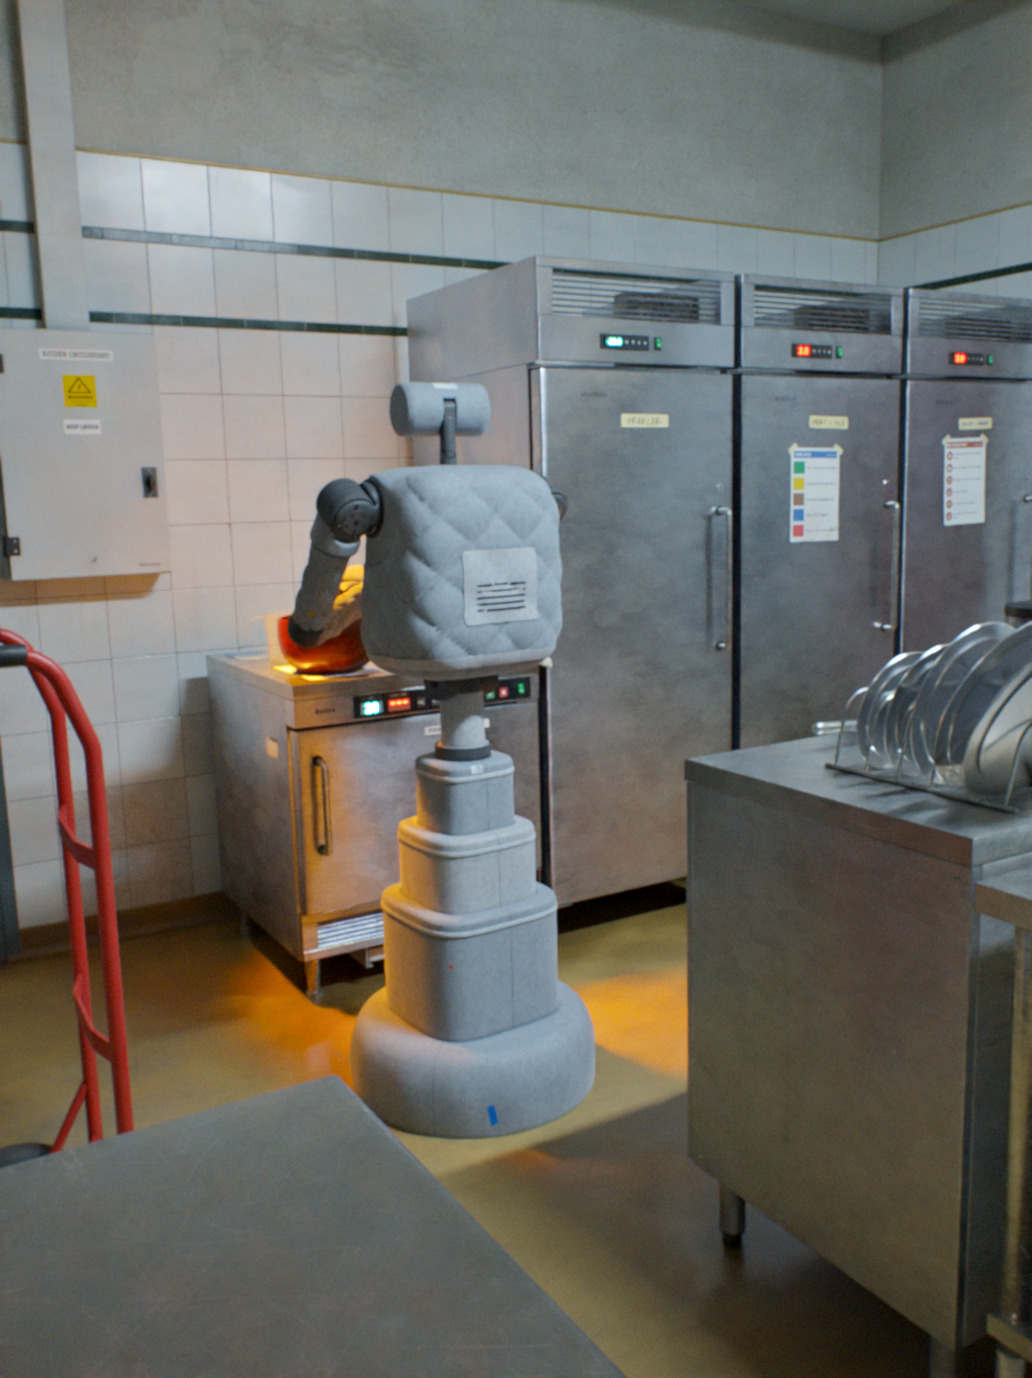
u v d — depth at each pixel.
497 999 2.646
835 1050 1.834
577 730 3.541
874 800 1.769
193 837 3.895
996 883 1.541
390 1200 0.831
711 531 3.702
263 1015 3.213
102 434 3.464
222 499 3.803
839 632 4.036
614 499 3.504
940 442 4.167
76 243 3.441
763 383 3.733
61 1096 2.802
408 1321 0.709
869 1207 1.805
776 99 4.725
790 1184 1.956
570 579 3.461
